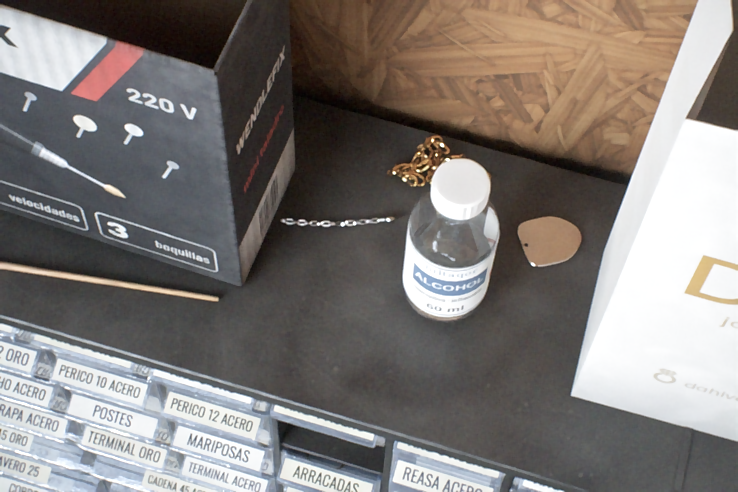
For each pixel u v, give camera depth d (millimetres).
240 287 629
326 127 675
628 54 596
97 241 638
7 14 494
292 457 746
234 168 545
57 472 906
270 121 580
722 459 596
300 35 656
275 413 659
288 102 602
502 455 593
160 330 617
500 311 628
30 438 803
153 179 565
